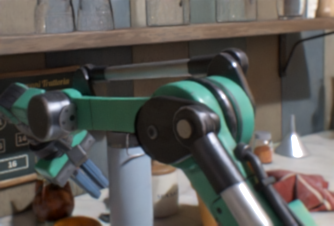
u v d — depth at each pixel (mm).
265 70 1441
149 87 1201
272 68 1458
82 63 1089
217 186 246
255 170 284
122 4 1139
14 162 1002
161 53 1216
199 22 1278
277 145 1470
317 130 1602
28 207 1037
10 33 955
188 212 994
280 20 1156
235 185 242
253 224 233
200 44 1285
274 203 273
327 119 1625
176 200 979
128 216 810
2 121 981
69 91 488
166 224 941
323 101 1613
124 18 1145
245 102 322
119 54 1144
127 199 807
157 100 299
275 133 1485
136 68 443
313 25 1151
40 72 1015
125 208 810
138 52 1175
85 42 808
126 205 809
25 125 563
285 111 1505
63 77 1052
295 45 1424
